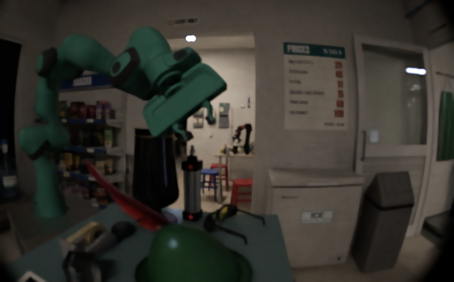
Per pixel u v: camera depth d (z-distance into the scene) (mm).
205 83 485
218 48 5188
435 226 1526
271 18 2015
